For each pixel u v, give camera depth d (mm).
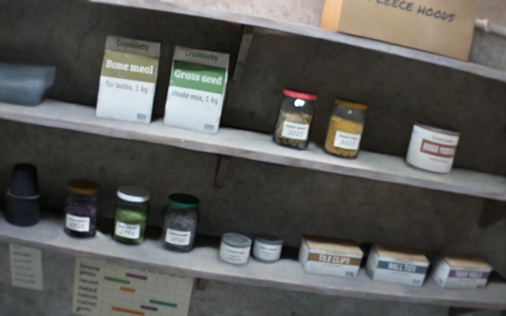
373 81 1450
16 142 1453
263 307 1618
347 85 1451
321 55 1427
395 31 1174
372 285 1390
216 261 1378
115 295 1588
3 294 1578
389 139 1495
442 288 1433
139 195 1346
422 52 1194
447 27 1177
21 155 1463
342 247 1418
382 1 1154
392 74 1447
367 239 1573
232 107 1454
